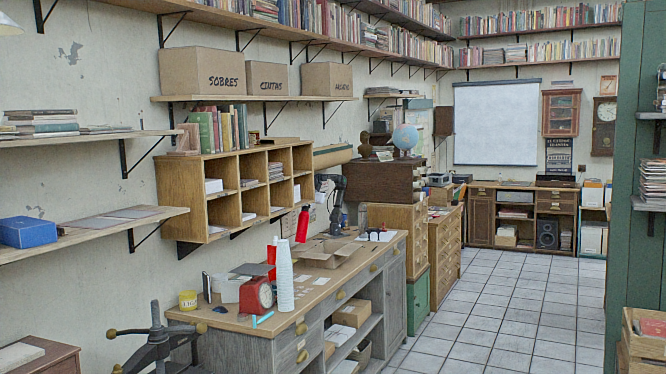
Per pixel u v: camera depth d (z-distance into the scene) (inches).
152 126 91.70
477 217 254.56
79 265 79.57
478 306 184.02
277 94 111.56
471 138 266.59
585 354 147.57
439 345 155.22
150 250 92.45
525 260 235.67
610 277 100.52
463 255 246.24
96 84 81.01
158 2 81.68
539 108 251.49
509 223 265.91
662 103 84.33
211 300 100.54
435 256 176.32
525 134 254.88
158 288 94.61
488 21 248.34
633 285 99.04
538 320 170.98
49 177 74.56
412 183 154.86
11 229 62.17
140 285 90.71
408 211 156.22
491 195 249.57
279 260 92.34
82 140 66.40
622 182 97.05
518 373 138.16
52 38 74.23
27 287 72.35
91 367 82.39
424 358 147.58
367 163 159.91
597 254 233.60
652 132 93.78
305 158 124.36
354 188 163.52
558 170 252.00
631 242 98.02
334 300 108.57
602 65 237.16
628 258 99.15
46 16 71.28
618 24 227.42
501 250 252.68
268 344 87.17
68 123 68.38
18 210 70.74
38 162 73.00
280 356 89.44
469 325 168.54
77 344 79.90
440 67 242.76
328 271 115.90
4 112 65.03
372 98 186.36
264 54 122.63
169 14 90.69
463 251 252.91
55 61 74.75
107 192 83.62
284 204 117.21
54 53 74.58
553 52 237.43
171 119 95.50
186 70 88.83
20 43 70.18
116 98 84.51
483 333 162.45
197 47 87.58
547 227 242.49
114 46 83.81
